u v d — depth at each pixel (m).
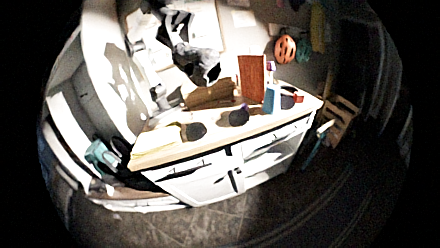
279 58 0.638
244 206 0.777
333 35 0.596
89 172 0.565
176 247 0.508
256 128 0.355
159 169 0.387
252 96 0.487
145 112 0.588
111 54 0.276
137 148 0.326
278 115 0.377
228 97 0.560
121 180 0.494
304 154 1.015
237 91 0.563
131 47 0.307
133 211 0.744
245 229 0.619
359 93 1.715
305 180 0.805
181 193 0.545
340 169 0.720
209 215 0.754
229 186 0.653
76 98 0.308
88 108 0.426
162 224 0.677
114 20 0.211
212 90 0.514
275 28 0.532
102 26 0.146
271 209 0.704
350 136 0.947
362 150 0.707
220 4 0.398
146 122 0.532
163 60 0.509
